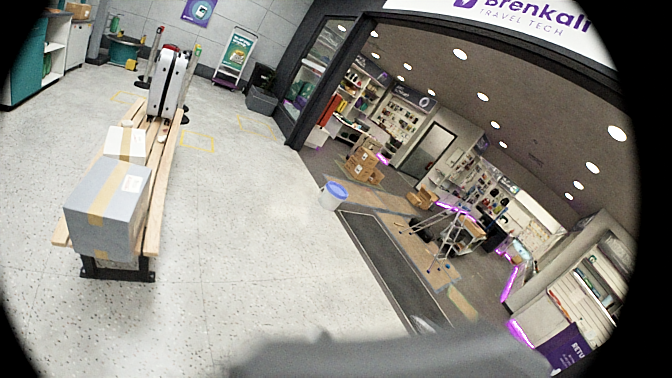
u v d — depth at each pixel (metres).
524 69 1.617
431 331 0.065
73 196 0.478
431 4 1.674
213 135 2.668
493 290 3.636
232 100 4.224
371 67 6.695
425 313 2.028
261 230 1.827
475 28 1.434
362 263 2.192
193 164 2.011
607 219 2.056
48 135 1.165
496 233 5.673
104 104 1.892
